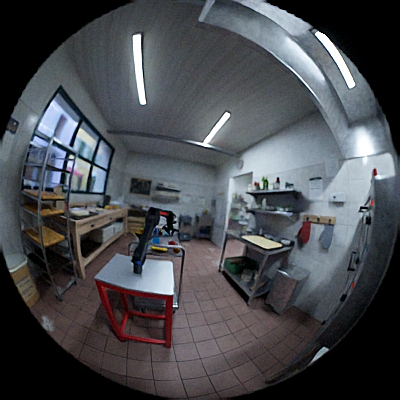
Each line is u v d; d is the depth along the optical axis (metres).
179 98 1.444
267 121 1.601
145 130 2.444
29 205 0.322
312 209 1.075
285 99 0.996
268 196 1.939
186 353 0.385
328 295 0.440
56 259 0.563
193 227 4.453
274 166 1.846
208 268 2.129
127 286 0.430
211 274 1.909
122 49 0.429
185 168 4.416
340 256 0.530
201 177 4.581
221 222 3.594
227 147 2.951
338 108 0.352
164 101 1.510
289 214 1.227
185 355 0.360
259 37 0.177
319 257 0.807
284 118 1.368
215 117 1.841
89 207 1.765
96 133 1.707
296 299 0.812
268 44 0.202
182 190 4.370
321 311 0.386
